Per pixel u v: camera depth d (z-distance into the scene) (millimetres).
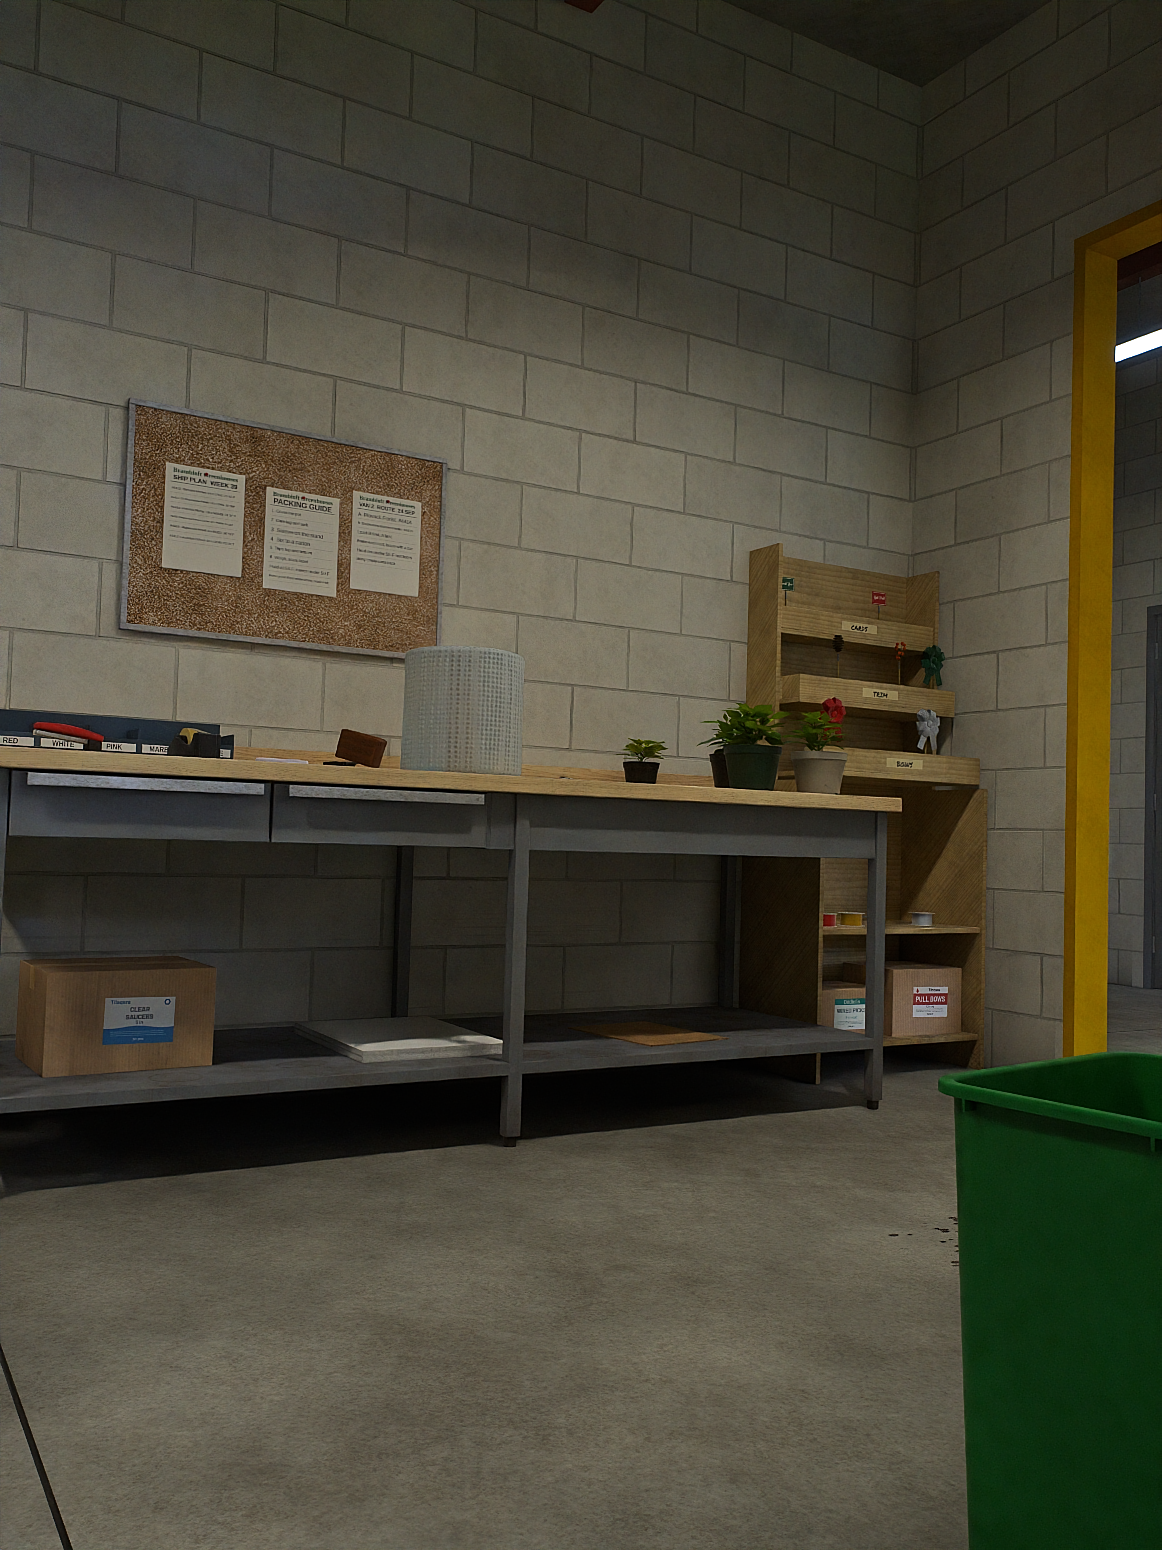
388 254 3810
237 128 3593
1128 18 4144
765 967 4274
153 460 3440
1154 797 7371
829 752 3733
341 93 3749
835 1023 4182
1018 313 4463
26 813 2561
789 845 3545
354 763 2895
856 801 3618
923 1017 4356
